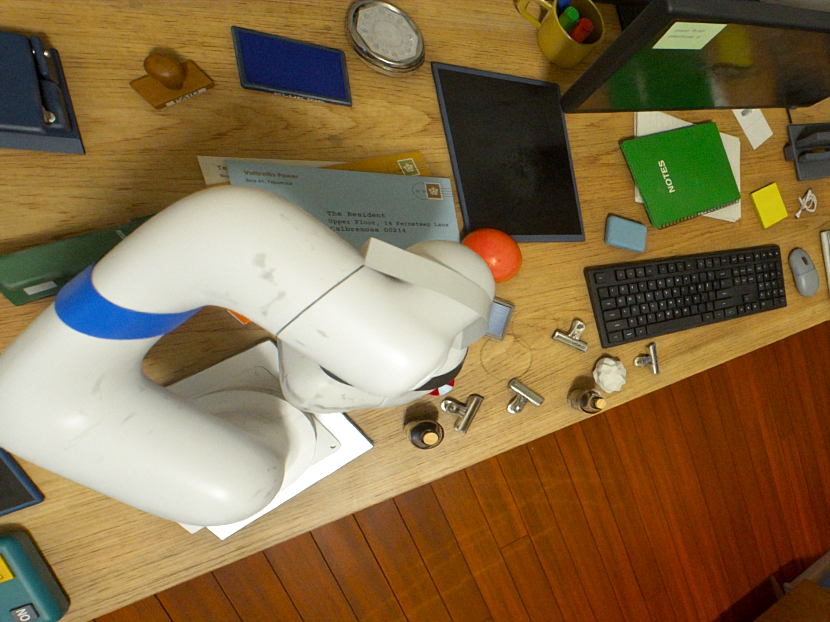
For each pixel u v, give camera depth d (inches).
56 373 13.33
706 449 76.94
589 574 66.13
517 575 60.41
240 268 12.98
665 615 73.81
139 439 15.02
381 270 15.26
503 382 31.83
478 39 30.00
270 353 24.56
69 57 20.75
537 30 32.04
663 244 38.47
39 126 18.87
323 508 26.59
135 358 14.75
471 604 57.41
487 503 57.93
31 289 20.27
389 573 52.35
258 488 16.95
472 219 29.97
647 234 37.59
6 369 13.05
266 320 13.77
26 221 20.30
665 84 27.44
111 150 21.56
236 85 23.80
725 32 22.66
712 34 22.47
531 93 31.68
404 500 52.87
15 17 19.89
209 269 12.82
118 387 14.90
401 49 26.60
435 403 29.55
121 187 21.78
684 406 74.06
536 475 61.23
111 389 14.73
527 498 60.70
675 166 37.67
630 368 37.27
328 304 13.99
